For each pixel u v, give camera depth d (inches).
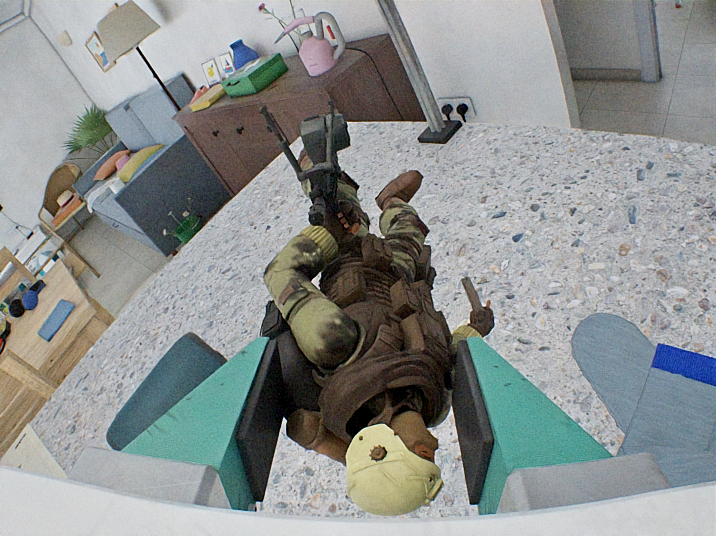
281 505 15.70
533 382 15.05
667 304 14.43
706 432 10.72
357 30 64.35
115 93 151.67
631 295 15.46
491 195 23.17
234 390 3.35
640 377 13.12
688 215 16.47
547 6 45.28
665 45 85.85
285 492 16.06
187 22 88.00
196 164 111.73
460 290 19.60
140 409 18.49
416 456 3.28
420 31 57.87
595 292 16.35
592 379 13.96
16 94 151.53
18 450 26.22
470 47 55.19
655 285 15.20
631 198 18.65
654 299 14.84
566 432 2.81
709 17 86.90
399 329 4.23
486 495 3.01
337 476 15.72
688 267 14.92
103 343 30.83
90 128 170.83
